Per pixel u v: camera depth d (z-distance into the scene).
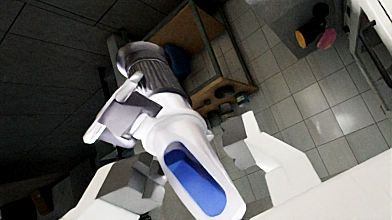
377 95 0.687
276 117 1.204
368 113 1.000
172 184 0.070
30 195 3.851
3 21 0.942
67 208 3.546
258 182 1.235
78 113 1.939
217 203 0.064
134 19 1.225
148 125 0.075
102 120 0.068
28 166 2.621
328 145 1.073
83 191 3.262
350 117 1.034
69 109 1.817
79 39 1.196
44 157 2.564
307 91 1.132
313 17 0.573
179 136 0.073
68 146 2.554
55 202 3.735
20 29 1.007
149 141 0.077
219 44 1.406
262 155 0.058
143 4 1.157
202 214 0.064
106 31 1.222
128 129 0.073
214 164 0.067
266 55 1.249
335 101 1.068
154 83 0.100
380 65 0.352
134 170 0.059
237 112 1.320
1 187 2.919
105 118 0.068
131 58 0.128
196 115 0.087
